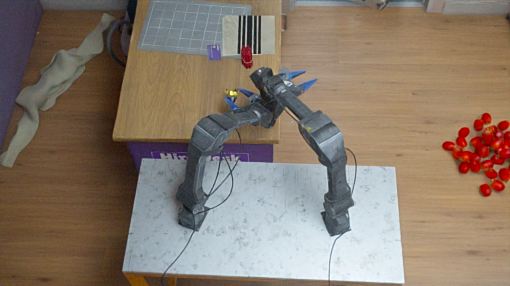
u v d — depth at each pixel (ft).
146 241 6.344
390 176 6.705
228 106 7.402
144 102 7.458
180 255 6.254
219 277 6.212
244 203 6.560
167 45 7.938
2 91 10.569
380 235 6.332
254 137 7.155
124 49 11.208
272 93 5.804
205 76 7.659
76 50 11.413
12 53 10.940
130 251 6.288
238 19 8.153
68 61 10.918
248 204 6.553
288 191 6.628
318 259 6.203
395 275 6.098
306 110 5.630
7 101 10.771
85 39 11.695
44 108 10.971
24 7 11.422
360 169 6.760
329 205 5.938
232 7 8.284
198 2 8.346
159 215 6.502
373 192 6.603
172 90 7.549
